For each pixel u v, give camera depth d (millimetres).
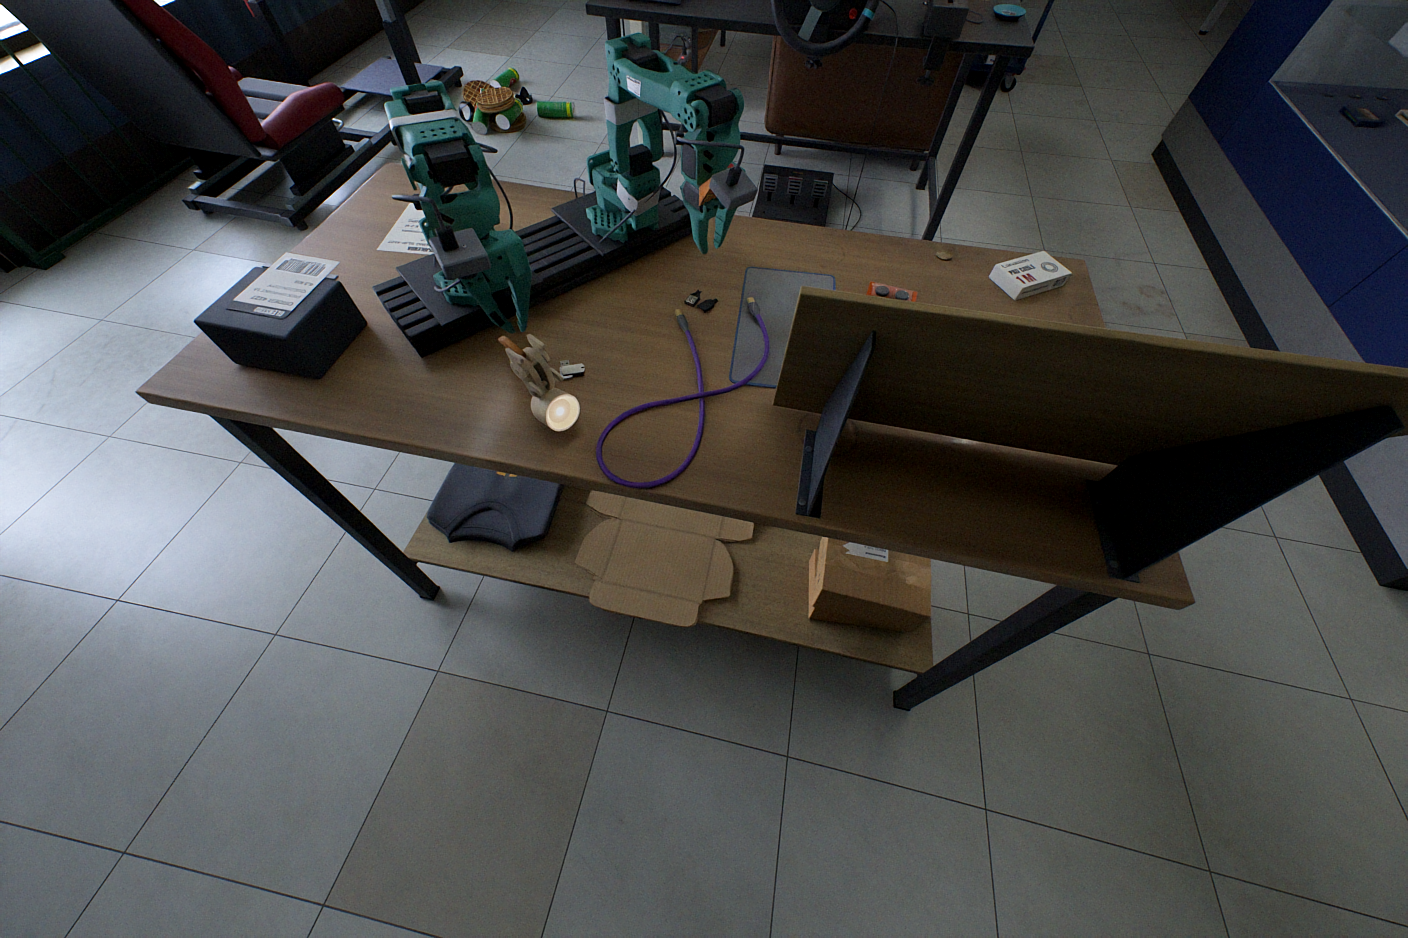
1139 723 1223
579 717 1205
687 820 1102
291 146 2100
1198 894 1060
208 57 1748
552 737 1182
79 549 1419
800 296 375
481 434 667
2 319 1885
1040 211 2394
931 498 626
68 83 2081
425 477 1556
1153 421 480
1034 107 2962
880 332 406
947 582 1401
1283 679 1286
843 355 468
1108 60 3313
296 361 687
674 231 889
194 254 2110
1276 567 1446
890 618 1049
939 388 502
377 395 700
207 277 2036
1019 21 1650
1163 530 531
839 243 909
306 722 1196
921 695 1111
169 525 1460
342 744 1172
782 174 2407
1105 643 1321
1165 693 1261
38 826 1095
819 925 1017
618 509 1294
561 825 1095
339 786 1130
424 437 663
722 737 1187
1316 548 1480
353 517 1026
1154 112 2931
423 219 699
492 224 494
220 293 1988
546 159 2585
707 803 1119
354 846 1075
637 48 626
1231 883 1071
